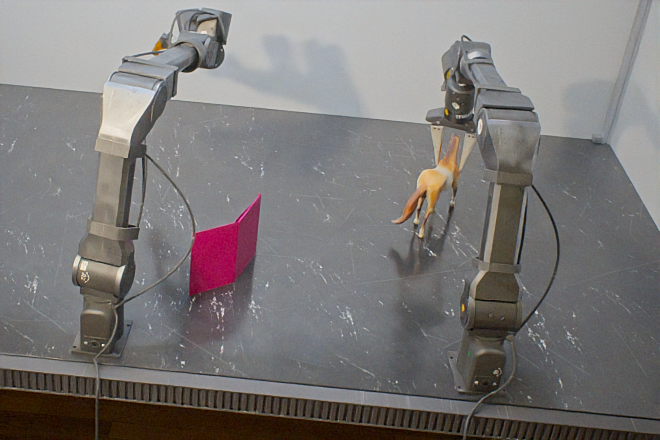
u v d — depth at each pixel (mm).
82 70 2319
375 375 1514
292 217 1907
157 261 1741
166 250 1774
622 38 2192
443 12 2190
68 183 1958
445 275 1770
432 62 2251
